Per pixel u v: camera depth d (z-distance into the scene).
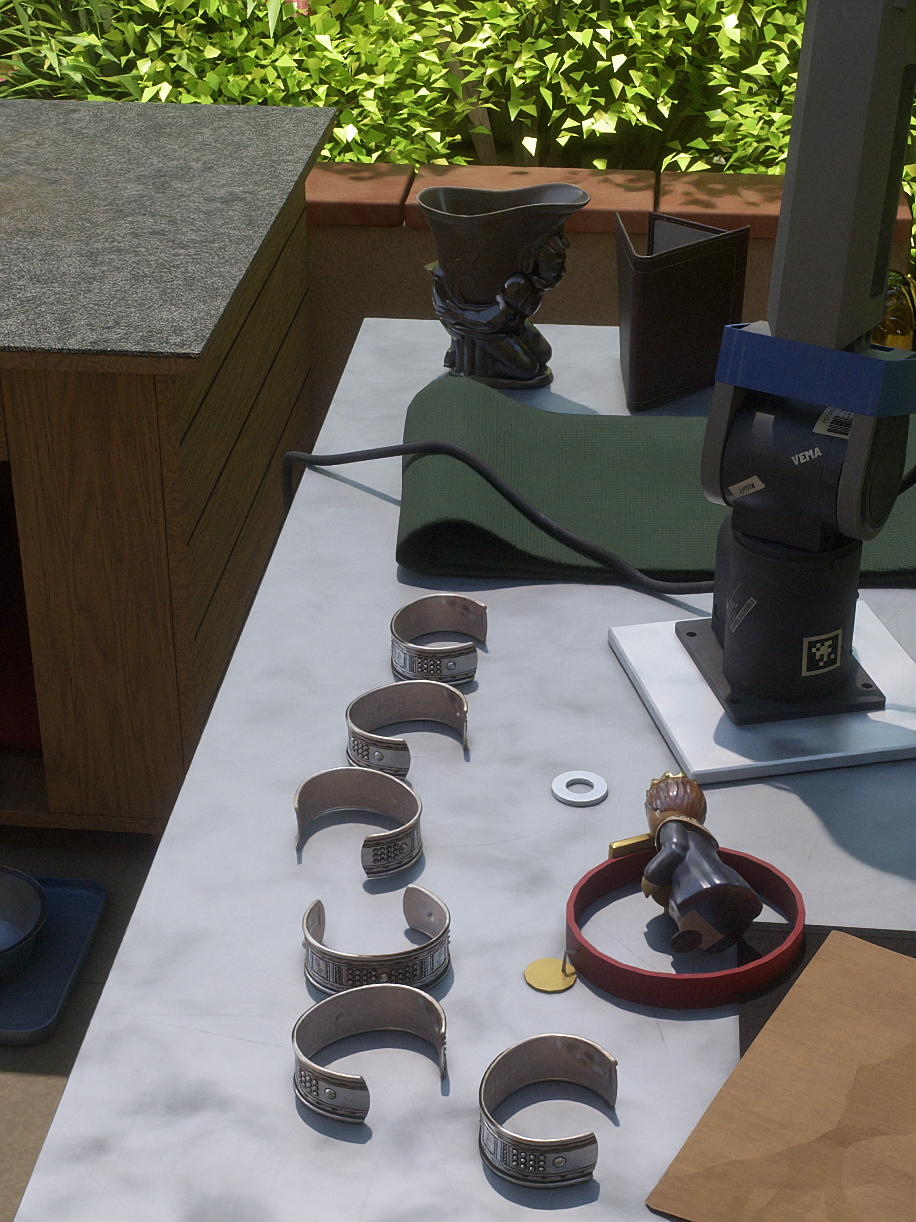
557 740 1.041
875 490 0.987
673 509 1.247
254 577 2.473
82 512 2.083
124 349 1.929
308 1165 0.781
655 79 3.137
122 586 2.119
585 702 1.073
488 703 1.072
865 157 0.937
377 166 2.871
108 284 2.082
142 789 2.236
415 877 0.940
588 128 3.160
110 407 2.025
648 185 2.793
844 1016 0.848
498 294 1.411
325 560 1.213
